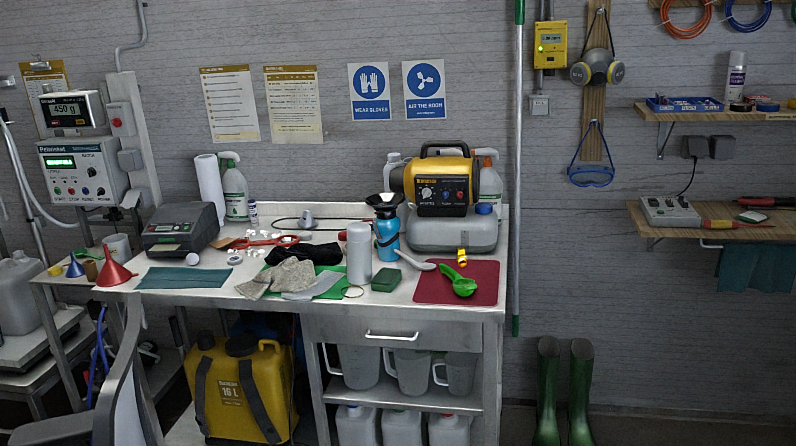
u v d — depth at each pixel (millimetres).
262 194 2320
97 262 2212
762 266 1774
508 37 1903
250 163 2278
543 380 2220
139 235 2140
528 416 2385
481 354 1983
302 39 2047
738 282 1797
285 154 2232
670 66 1832
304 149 2207
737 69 1719
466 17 1906
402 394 1814
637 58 1844
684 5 1744
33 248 2689
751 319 2095
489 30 1907
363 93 2074
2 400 2697
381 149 2143
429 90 2021
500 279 1689
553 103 1953
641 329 2202
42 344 2333
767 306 2063
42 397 2704
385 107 2077
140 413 1451
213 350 1996
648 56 1835
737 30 1723
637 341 2224
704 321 2136
